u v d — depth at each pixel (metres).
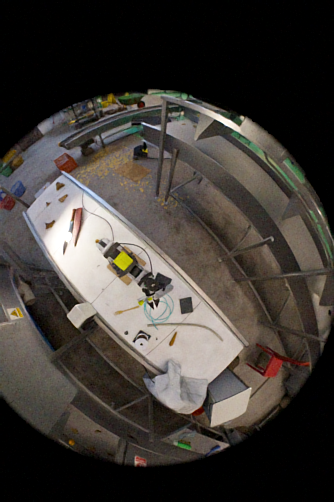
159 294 0.495
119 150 1.799
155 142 0.849
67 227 0.910
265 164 0.676
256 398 1.396
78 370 1.491
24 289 0.843
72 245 0.897
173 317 0.855
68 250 0.894
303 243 0.670
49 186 0.957
